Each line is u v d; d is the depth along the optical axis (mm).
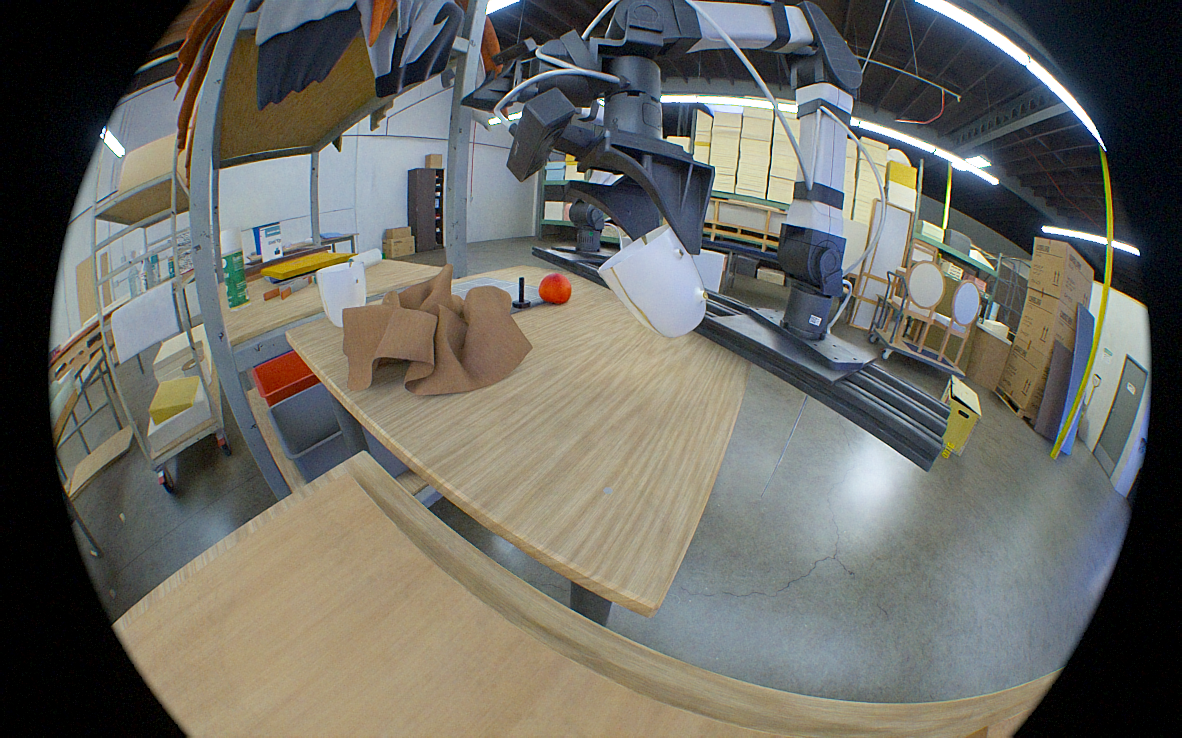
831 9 2066
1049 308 1389
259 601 78
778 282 6417
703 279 2193
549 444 247
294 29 170
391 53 357
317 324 429
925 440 221
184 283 649
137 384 990
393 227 6169
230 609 63
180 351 925
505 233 9331
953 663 348
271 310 489
